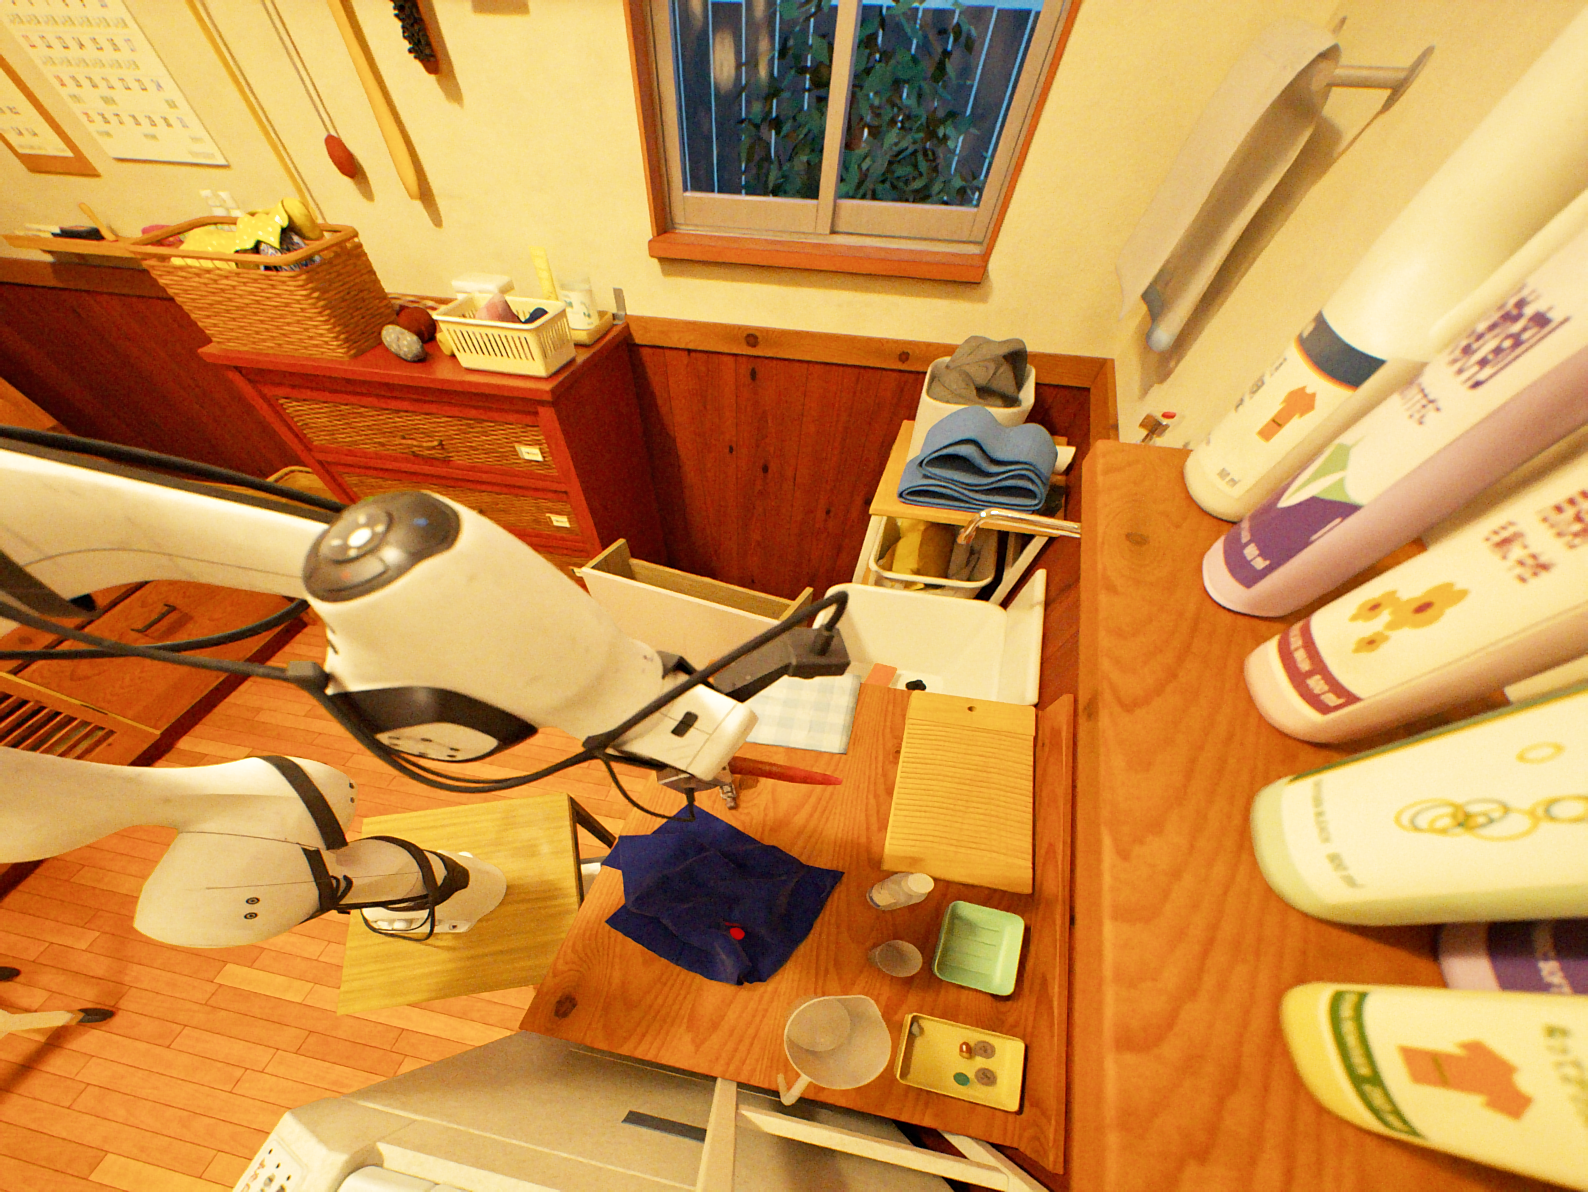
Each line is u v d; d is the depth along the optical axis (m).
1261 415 0.269
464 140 0.841
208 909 0.366
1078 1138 0.159
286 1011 1.244
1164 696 0.233
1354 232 0.438
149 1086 1.162
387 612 0.158
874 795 0.618
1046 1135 0.410
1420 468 0.187
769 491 1.350
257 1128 1.123
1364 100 0.484
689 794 0.318
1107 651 0.247
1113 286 0.849
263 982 1.277
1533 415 0.166
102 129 0.917
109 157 0.959
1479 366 0.170
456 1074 0.471
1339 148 0.497
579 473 1.058
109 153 0.948
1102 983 0.172
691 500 1.428
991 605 0.979
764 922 0.506
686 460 1.312
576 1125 0.414
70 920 1.353
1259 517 0.246
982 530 1.233
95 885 1.402
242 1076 1.173
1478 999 0.122
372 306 0.935
